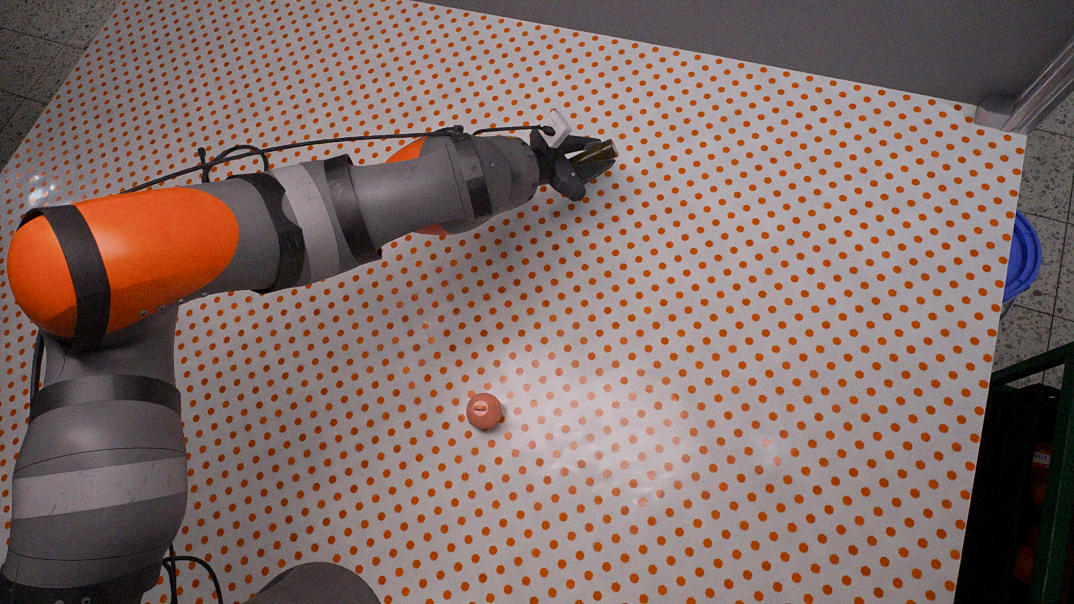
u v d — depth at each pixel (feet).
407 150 2.419
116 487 1.653
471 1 3.896
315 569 2.811
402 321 3.289
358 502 2.988
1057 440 3.434
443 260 3.377
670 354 2.996
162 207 1.761
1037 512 4.191
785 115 3.351
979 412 2.685
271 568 2.944
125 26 4.489
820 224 3.103
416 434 3.060
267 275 2.020
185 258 1.769
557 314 3.162
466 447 2.998
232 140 3.929
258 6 4.328
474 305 3.254
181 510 1.833
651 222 3.257
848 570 2.557
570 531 2.788
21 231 1.627
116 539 1.639
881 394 2.777
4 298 3.785
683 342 3.006
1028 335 5.271
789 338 2.931
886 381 2.792
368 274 3.423
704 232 3.189
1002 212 2.975
